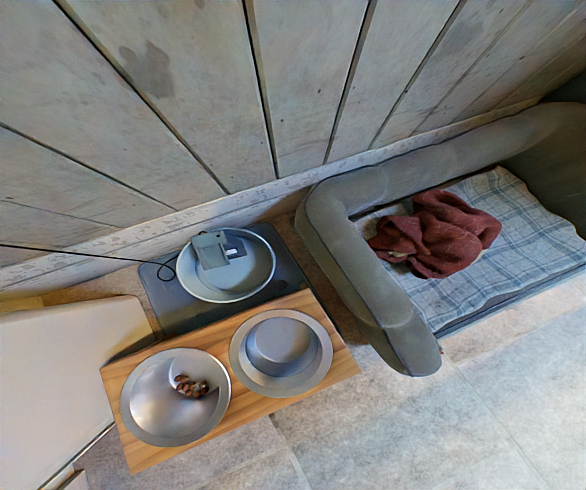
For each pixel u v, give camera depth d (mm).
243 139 190
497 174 365
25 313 227
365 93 189
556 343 366
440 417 332
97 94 113
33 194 164
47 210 191
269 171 266
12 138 119
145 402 235
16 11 77
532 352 361
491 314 313
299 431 327
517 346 364
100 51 102
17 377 191
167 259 407
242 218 372
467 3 139
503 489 306
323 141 243
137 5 87
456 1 135
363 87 181
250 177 263
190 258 355
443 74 203
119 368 234
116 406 223
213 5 95
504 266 334
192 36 103
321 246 248
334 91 173
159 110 134
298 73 145
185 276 333
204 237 290
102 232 263
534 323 376
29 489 163
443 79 211
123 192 201
